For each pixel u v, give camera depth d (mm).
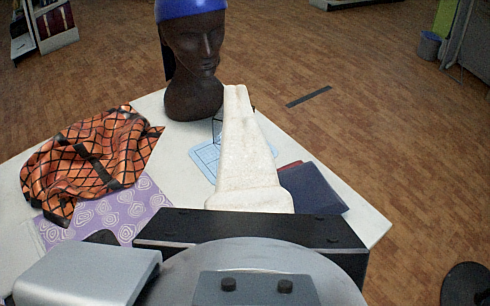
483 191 1673
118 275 75
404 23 3708
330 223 168
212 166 678
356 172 1755
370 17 3674
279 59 2637
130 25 3155
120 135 685
